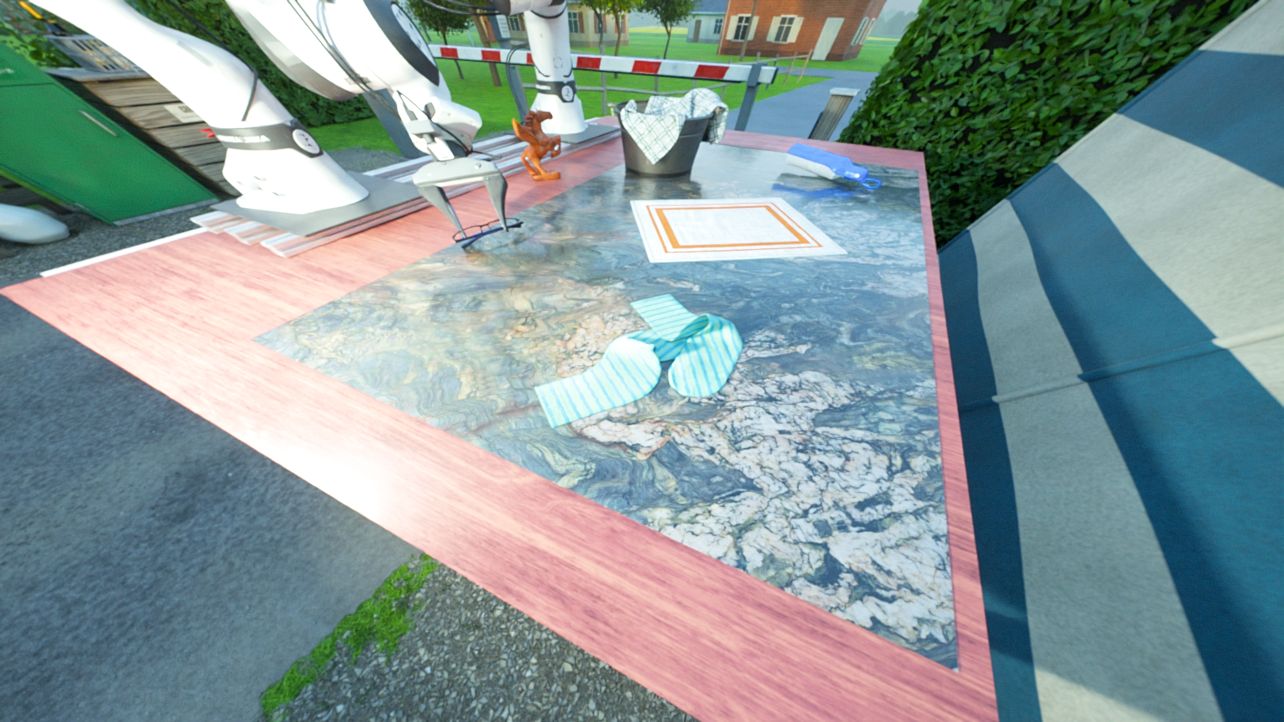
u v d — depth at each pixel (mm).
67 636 717
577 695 670
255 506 913
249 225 514
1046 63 1243
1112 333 626
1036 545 532
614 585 216
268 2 315
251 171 487
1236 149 636
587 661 706
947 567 226
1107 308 661
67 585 780
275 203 538
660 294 447
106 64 1821
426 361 351
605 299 436
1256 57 703
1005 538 578
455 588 791
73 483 946
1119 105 1264
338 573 808
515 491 257
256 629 731
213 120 425
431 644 720
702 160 890
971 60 1303
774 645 197
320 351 358
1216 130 697
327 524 885
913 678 188
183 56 368
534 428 296
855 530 242
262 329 382
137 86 1852
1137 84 1197
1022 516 578
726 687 184
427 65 387
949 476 274
